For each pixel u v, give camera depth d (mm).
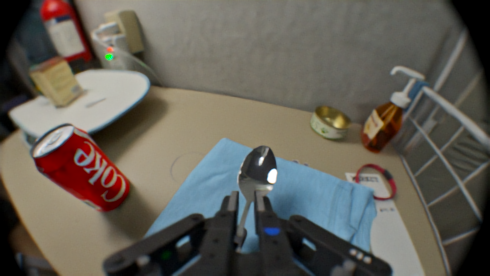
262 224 82
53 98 251
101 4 302
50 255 109
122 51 321
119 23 292
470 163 280
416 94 222
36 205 148
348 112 339
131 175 210
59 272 100
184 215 166
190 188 190
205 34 316
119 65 345
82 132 121
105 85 337
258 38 293
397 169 232
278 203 181
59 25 282
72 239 130
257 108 362
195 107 358
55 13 256
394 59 224
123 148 250
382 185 207
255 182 156
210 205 180
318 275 63
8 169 180
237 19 276
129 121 312
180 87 450
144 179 207
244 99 393
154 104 367
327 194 189
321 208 176
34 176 182
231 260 57
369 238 150
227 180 200
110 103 278
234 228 101
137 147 254
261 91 381
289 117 340
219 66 366
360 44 234
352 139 292
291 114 349
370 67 254
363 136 282
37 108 267
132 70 370
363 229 159
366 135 270
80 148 111
